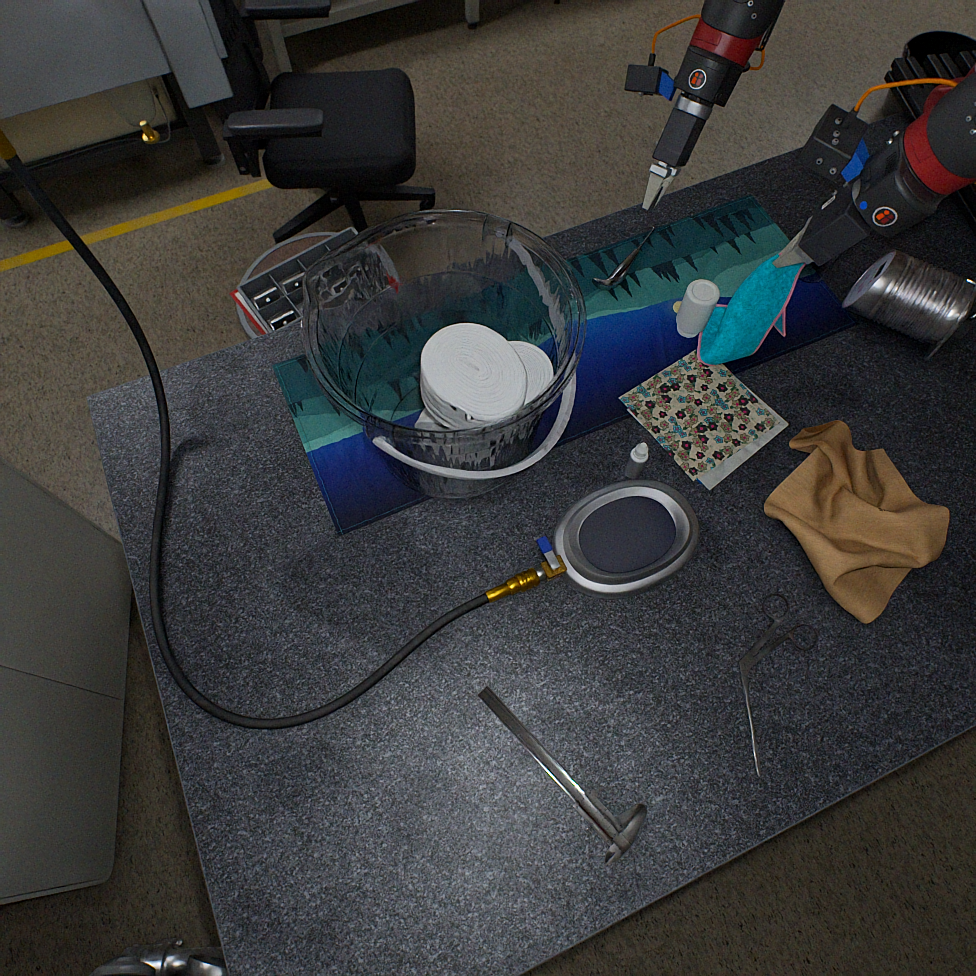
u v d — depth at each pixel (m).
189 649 0.864
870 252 1.131
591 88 2.745
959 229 1.152
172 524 0.934
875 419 1.000
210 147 2.493
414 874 0.761
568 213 2.467
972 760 1.708
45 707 1.429
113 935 1.558
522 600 0.889
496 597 0.873
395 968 0.725
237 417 1.004
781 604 0.887
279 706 0.835
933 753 1.714
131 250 2.399
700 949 1.545
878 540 0.895
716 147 2.605
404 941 0.735
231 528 0.932
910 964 1.532
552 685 0.845
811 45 2.853
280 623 0.878
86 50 0.586
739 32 0.897
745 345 1.002
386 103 2.082
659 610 0.884
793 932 1.558
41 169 2.328
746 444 0.980
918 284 0.979
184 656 0.860
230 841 0.775
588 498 0.926
